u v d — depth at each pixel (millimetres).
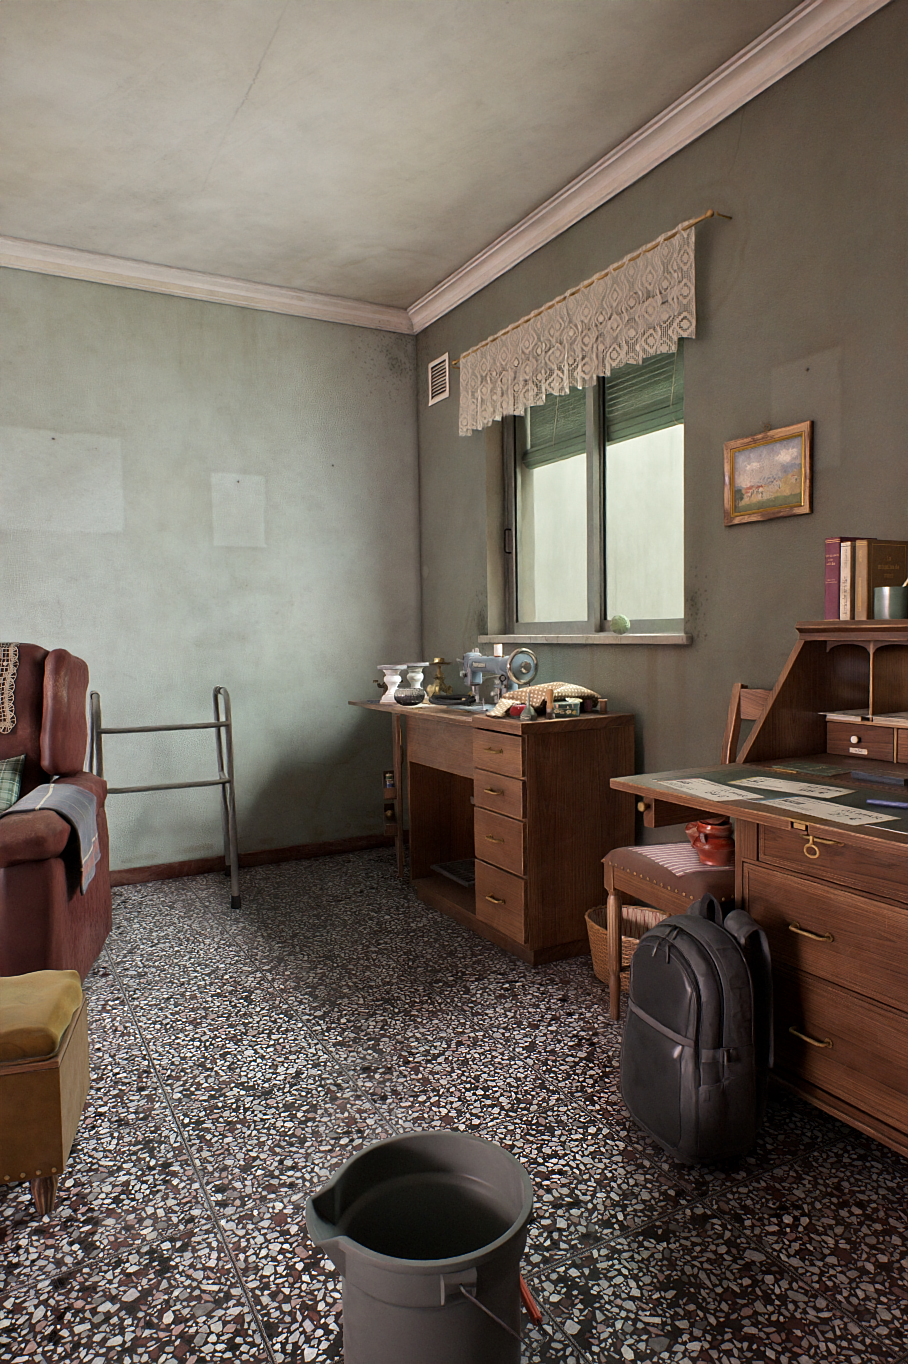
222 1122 1909
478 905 2946
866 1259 1471
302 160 2836
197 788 3862
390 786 3571
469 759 2996
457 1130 1861
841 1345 1299
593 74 2426
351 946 2953
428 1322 1140
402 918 3230
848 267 2179
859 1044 1706
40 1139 1586
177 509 3768
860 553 1946
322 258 3576
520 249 3401
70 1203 1650
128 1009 2492
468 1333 1152
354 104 2542
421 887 3376
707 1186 1664
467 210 3190
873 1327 1331
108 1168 1754
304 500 4038
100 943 2747
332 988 2609
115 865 3712
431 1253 1399
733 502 2529
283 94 2491
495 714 2777
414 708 3430
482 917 2925
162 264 3612
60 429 3535
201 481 3811
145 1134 1870
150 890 3644
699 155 2597
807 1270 1448
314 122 2628
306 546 4053
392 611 4278
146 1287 1435
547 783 2722
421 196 3082
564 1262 1472
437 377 4103
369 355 4161
